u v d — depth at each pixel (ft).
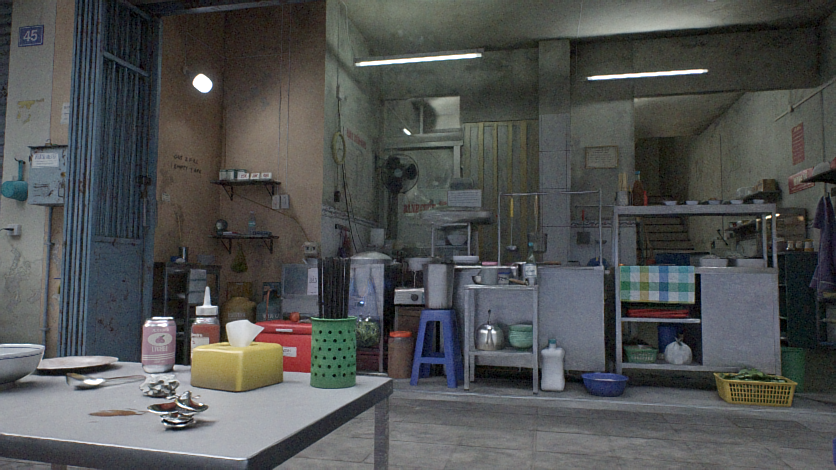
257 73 16.814
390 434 7.976
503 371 13.403
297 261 16.126
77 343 10.966
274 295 15.397
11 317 12.379
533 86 20.756
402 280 13.490
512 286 11.015
